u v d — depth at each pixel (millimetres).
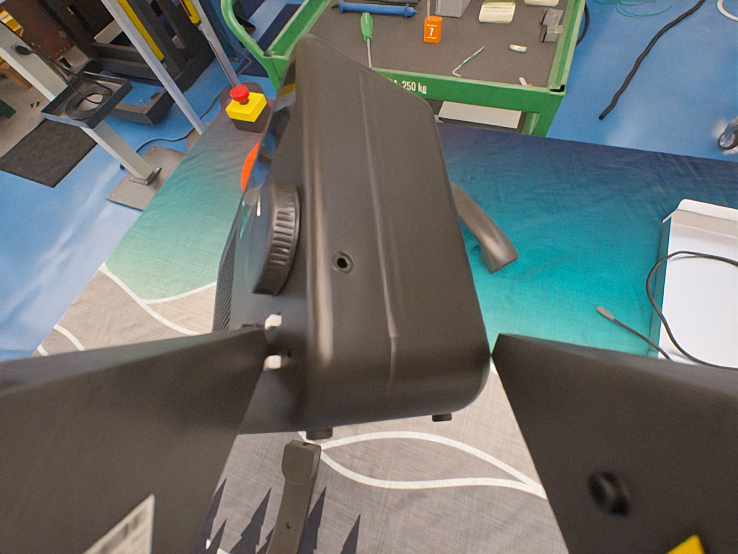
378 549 401
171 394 55
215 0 2027
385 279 91
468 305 107
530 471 417
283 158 120
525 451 427
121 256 647
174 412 56
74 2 2124
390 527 409
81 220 1813
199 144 766
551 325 493
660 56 1835
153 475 51
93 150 2064
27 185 1990
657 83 1751
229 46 2243
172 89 1668
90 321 591
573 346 73
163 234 660
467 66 726
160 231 664
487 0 820
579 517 61
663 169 588
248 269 110
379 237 96
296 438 466
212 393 69
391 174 111
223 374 74
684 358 452
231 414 79
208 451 68
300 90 111
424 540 400
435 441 444
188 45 2079
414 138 129
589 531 58
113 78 1416
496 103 667
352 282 84
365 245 92
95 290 619
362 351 78
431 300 98
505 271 539
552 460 70
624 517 50
